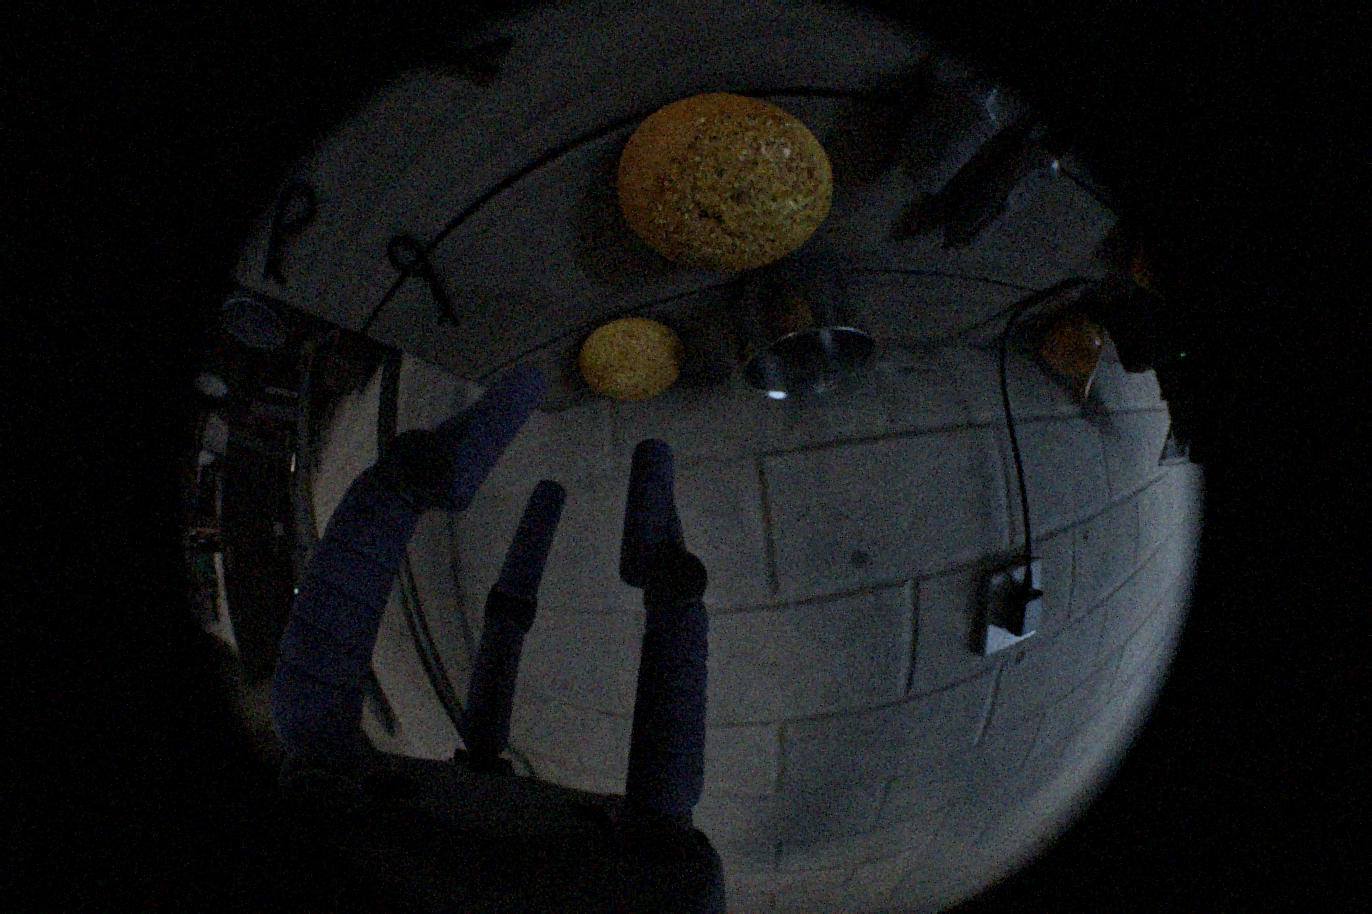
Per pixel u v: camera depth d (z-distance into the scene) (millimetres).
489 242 74
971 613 167
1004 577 151
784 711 201
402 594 229
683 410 243
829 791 176
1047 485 149
